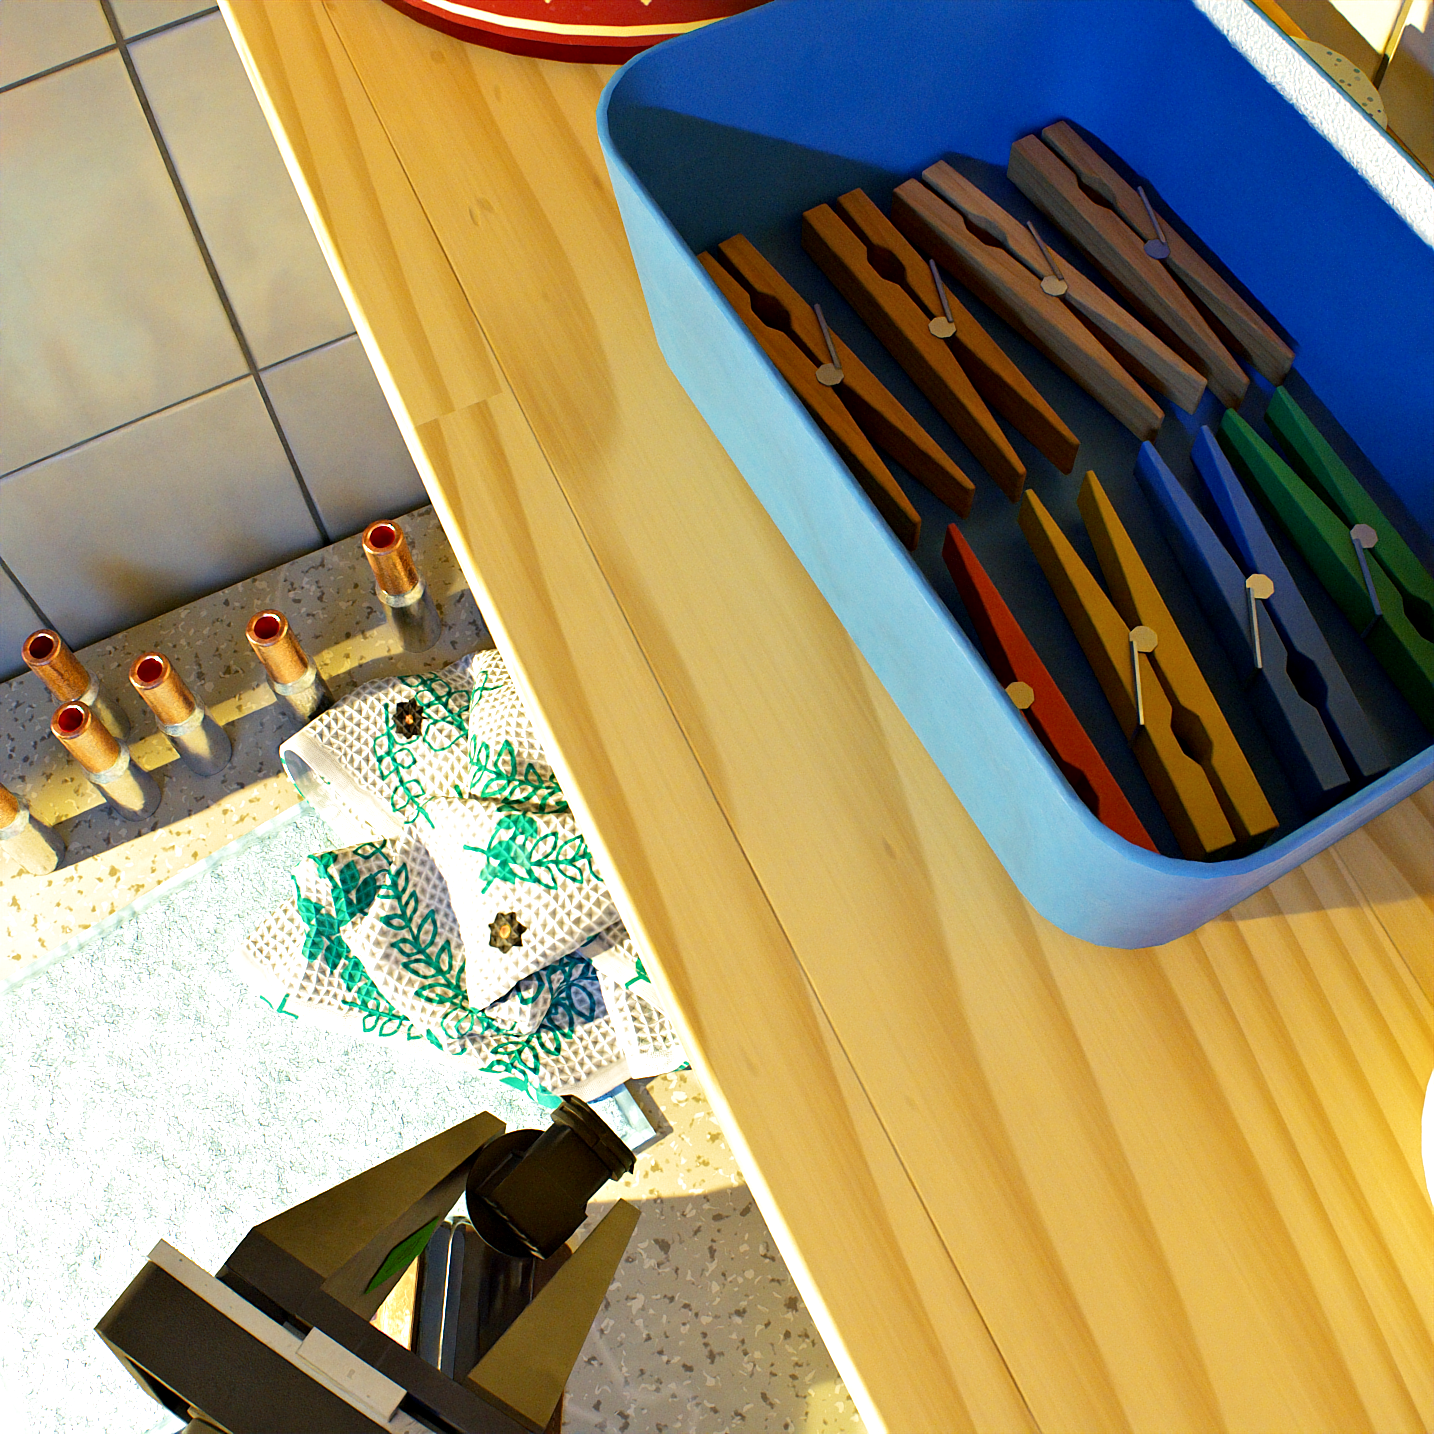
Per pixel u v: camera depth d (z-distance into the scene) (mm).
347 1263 325
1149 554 291
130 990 741
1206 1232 240
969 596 279
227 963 748
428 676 802
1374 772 259
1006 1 299
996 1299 236
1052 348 304
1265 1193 243
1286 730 264
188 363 711
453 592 841
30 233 607
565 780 275
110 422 718
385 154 337
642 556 293
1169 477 284
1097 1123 248
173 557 821
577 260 324
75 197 603
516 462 302
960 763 251
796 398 235
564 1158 387
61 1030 732
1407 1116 248
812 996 257
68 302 646
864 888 265
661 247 257
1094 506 283
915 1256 239
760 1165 245
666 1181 709
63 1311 674
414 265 323
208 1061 727
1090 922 242
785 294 302
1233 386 297
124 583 819
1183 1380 230
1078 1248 239
